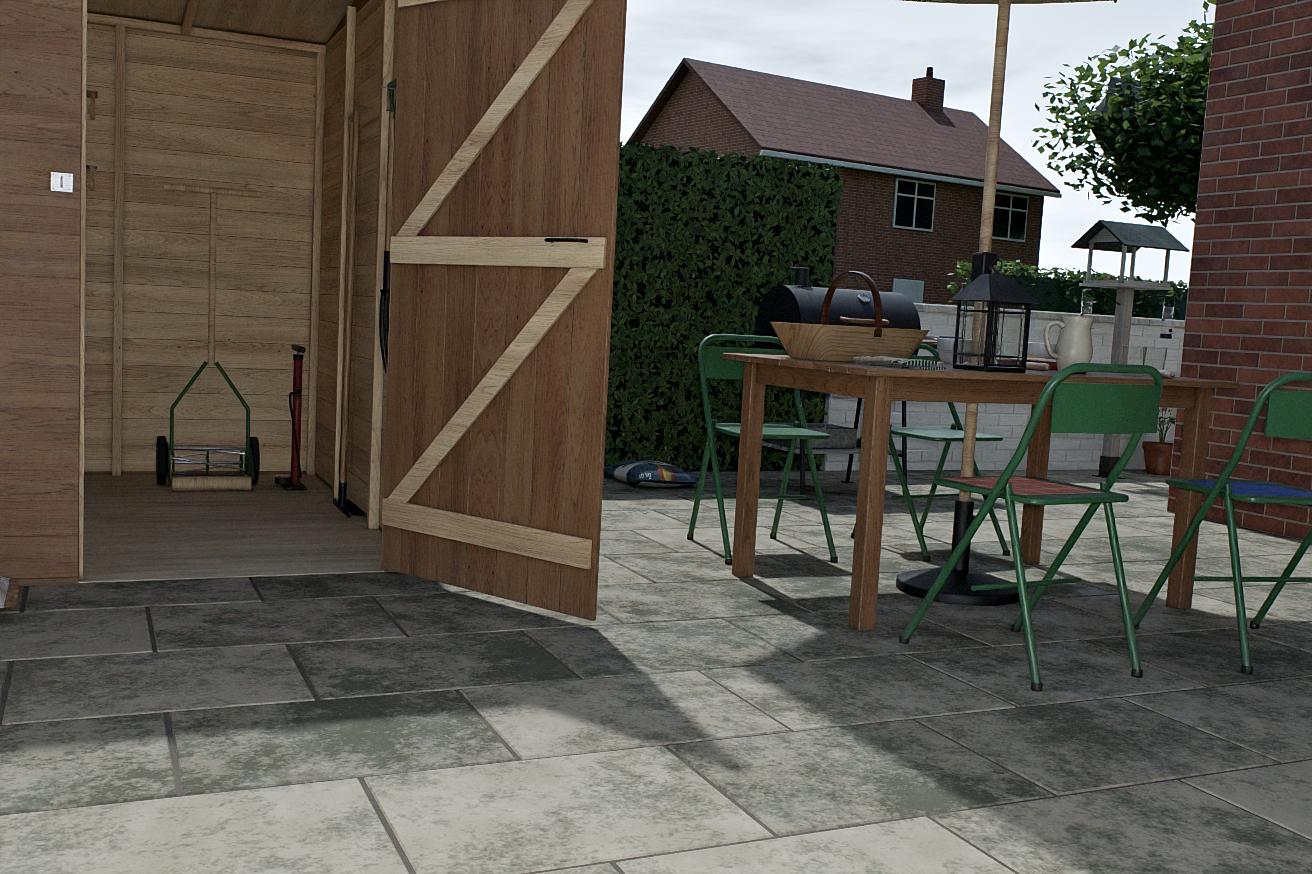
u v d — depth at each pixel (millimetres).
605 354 3239
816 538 4893
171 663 2806
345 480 4707
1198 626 3724
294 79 5650
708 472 6801
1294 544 5385
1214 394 5954
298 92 5663
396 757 2303
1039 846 2056
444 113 3564
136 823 1958
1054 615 3768
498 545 3497
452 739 2414
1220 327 5922
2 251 3327
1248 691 3051
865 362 3558
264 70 5593
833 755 2438
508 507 3482
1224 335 5906
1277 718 2841
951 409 4966
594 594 3305
